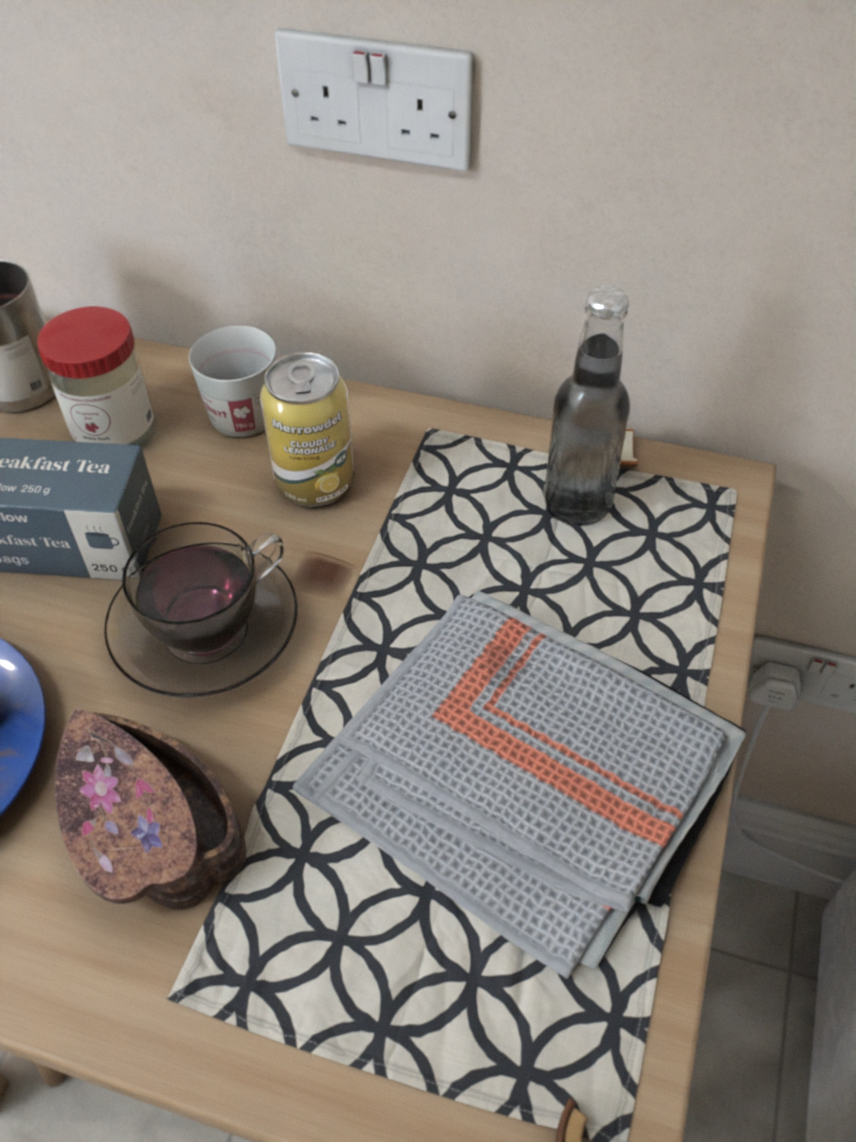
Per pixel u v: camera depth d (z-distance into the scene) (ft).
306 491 2.684
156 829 2.022
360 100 2.482
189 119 2.699
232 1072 1.880
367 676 2.418
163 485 2.827
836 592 3.263
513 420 2.970
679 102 2.288
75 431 2.833
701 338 2.723
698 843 2.147
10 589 2.604
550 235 2.632
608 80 2.299
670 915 2.052
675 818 2.101
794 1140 3.978
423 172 2.609
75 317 2.743
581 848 2.079
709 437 2.959
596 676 2.315
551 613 2.526
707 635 2.478
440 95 2.411
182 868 1.970
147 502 2.631
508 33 2.289
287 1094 1.855
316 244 2.875
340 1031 1.919
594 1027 1.917
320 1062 1.888
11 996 1.970
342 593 2.580
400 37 2.369
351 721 2.330
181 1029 1.928
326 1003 1.952
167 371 3.131
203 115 2.678
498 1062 1.881
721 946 4.458
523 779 2.177
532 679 2.335
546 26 2.253
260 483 2.826
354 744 2.263
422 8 2.305
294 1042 1.908
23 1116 4.072
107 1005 1.958
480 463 2.858
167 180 2.865
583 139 2.418
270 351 2.888
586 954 1.976
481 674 2.344
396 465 2.862
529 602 2.549
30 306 2.846
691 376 2.822
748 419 2.871
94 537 2.492
